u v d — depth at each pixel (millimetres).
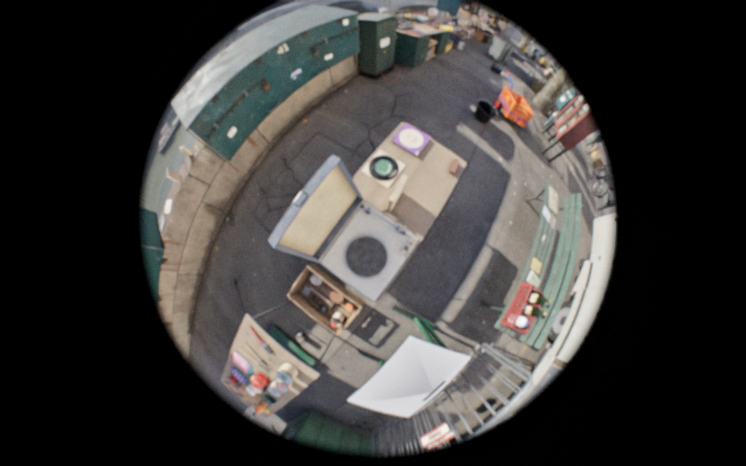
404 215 972
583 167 2053
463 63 2405
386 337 1473
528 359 1275
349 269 832
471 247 1654
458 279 1591
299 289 1548
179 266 1031
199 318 1341
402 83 2109
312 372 732
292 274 1583
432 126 1933
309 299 1532
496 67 2309
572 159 2048
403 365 752
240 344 732
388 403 672
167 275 812
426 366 747
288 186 1760
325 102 2009
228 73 612
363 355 1386
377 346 1450
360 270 828
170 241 841
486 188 1784
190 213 1074
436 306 1539
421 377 727
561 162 1978
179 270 1033
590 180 1993
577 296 1014
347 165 1807
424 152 1052
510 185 1805
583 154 2179
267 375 690
